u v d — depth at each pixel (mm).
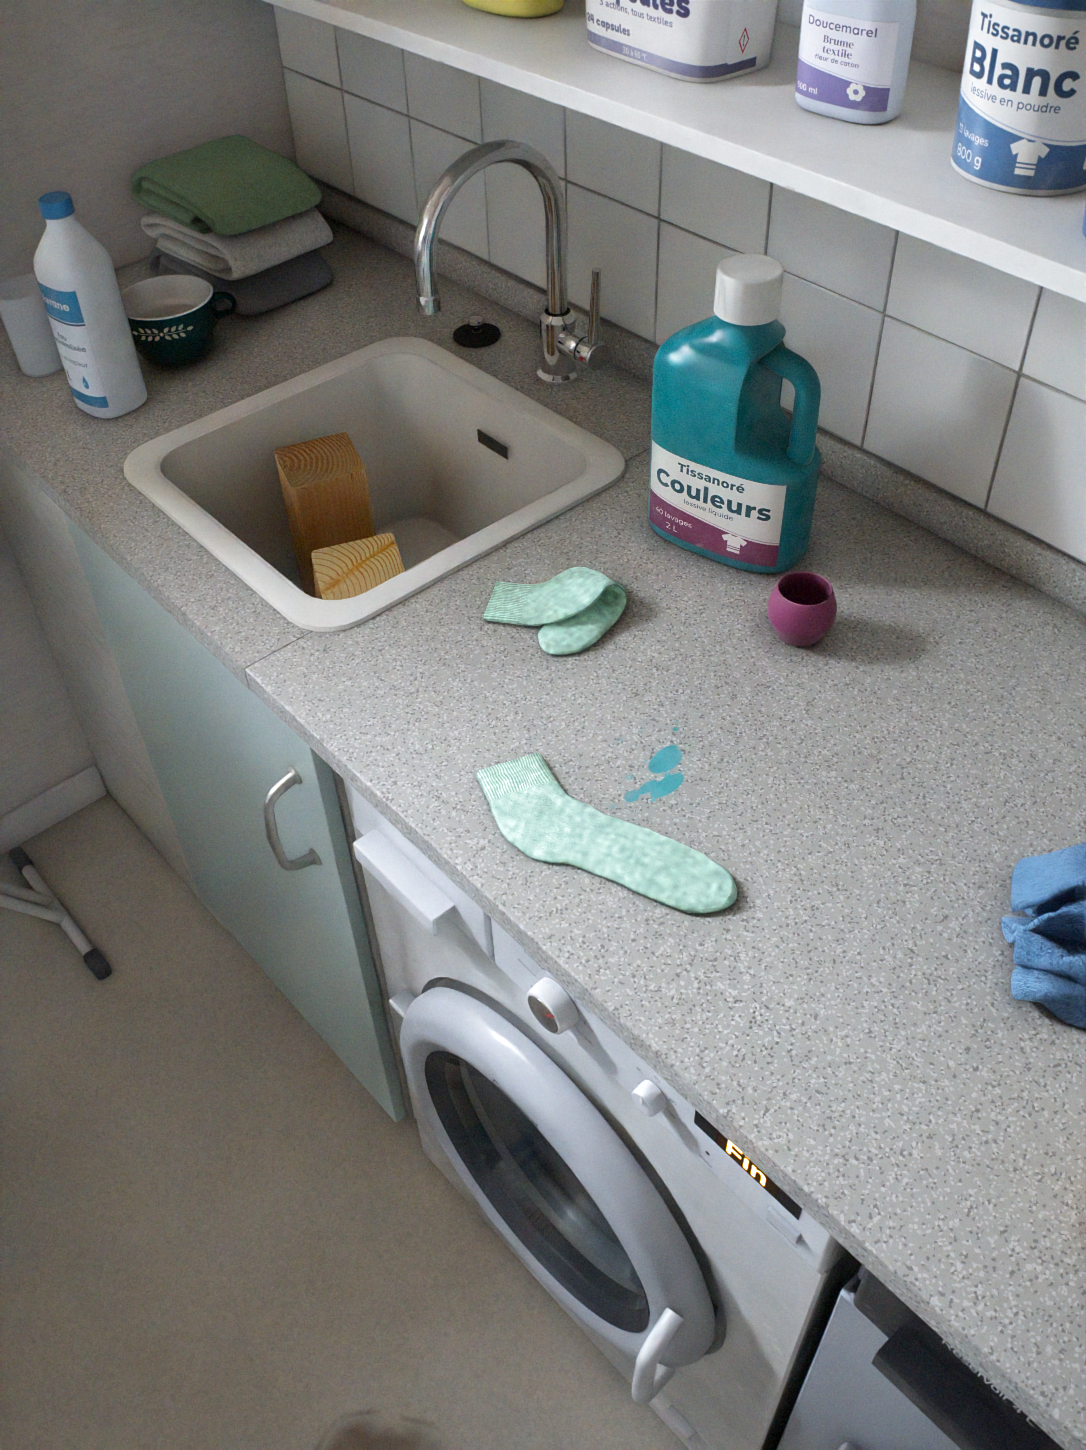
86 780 2214
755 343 1089
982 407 1155
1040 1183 789
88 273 1349
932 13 1007
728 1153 932
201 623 1202
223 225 1534
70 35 1552
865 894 955
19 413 1488
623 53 1030
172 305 1576
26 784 2140
